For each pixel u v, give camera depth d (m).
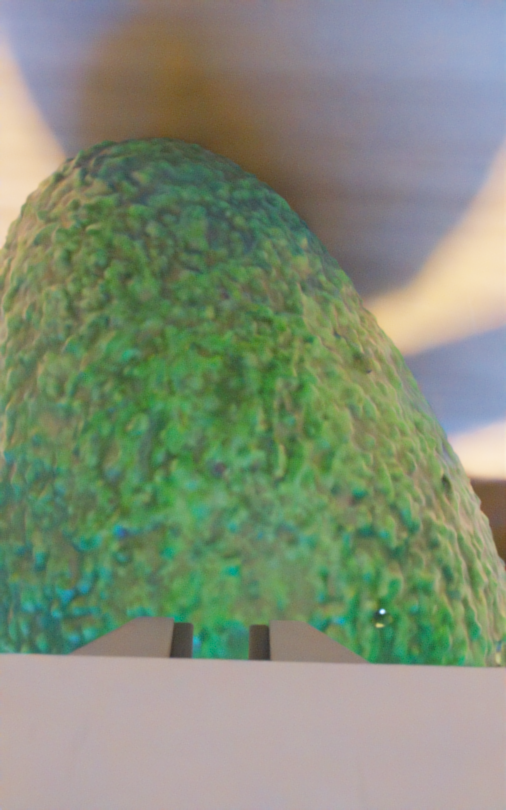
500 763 0.107
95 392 0.255
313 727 0.111
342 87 0.284
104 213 0.265
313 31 0.279
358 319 0.270
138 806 0.099
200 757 0.106
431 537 0.260
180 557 0.249
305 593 0.250
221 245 0.262
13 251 0.272
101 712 0.113
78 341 0.258
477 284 0.303
